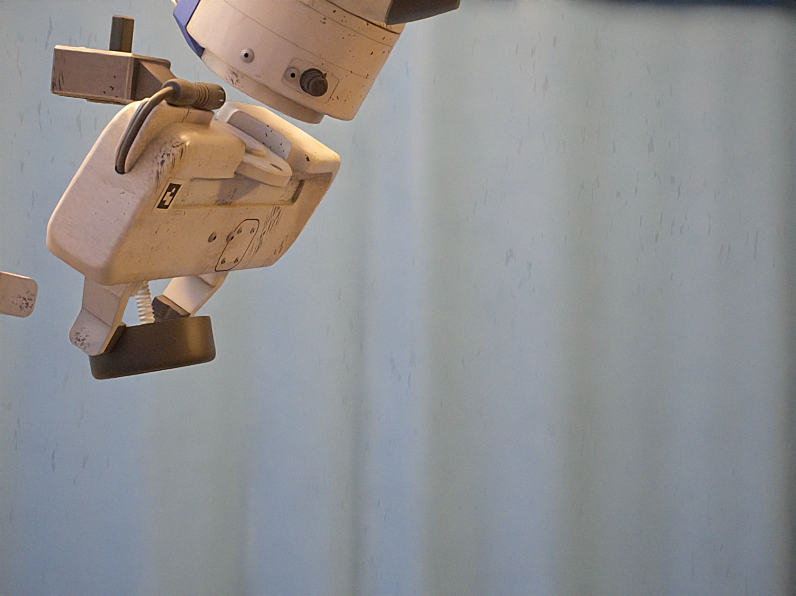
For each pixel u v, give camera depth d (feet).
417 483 4.902
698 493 5.161
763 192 5.203
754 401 5.170
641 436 5.141
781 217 5.214
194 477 4.794
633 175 5.147
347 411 4.911
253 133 2.611
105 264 2.226
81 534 4.739
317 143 2.704
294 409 4.881
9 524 4.754
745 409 5.170
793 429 5.213
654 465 5.156
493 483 5.019
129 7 4.802
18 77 4.781
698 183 5.183
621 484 5.120
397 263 4.946
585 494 5.058
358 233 4.950
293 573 4.865
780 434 5.177
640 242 5.148
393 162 4.964
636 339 5.140
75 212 2.234
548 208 5.029
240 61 2.343
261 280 4.905
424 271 4.930
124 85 2.485
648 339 5.152
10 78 4.774
